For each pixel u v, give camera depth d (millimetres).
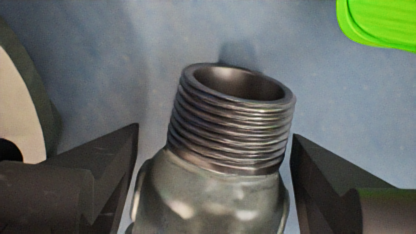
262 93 259
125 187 250
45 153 248
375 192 195
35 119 243
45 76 271
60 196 189
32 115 243
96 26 262
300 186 251
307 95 264
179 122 242
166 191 242
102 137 243
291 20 254
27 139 246
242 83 261
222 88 261
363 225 190
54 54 267
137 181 255
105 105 273
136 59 265
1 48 235
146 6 257
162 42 262
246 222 241
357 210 194
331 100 264
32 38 266
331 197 217
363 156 271
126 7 258
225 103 233
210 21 257
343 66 259
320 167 231
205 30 259
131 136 250
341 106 265
